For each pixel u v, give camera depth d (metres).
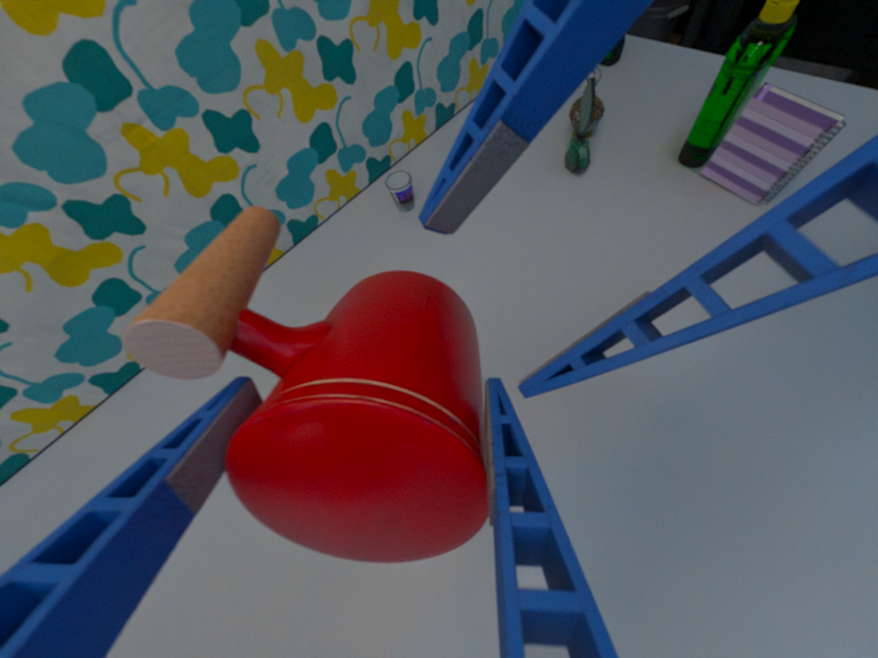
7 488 0.532
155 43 0.389
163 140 0.442
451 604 0.379
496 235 0.601
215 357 0.100
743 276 0.495
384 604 0.389
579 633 0.065
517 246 0.583
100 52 0.365
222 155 0.497
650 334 0.082
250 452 0.101
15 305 0.430
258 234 0.139
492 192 0.649
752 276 0.493
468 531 0.118
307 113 0.547
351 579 0.405
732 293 0.486
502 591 0.066
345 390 0.095
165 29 0.389
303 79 0.516
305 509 0.113
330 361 0.109
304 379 0.104
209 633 0.404
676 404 0.433
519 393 0.471
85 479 0.518
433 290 0.163
